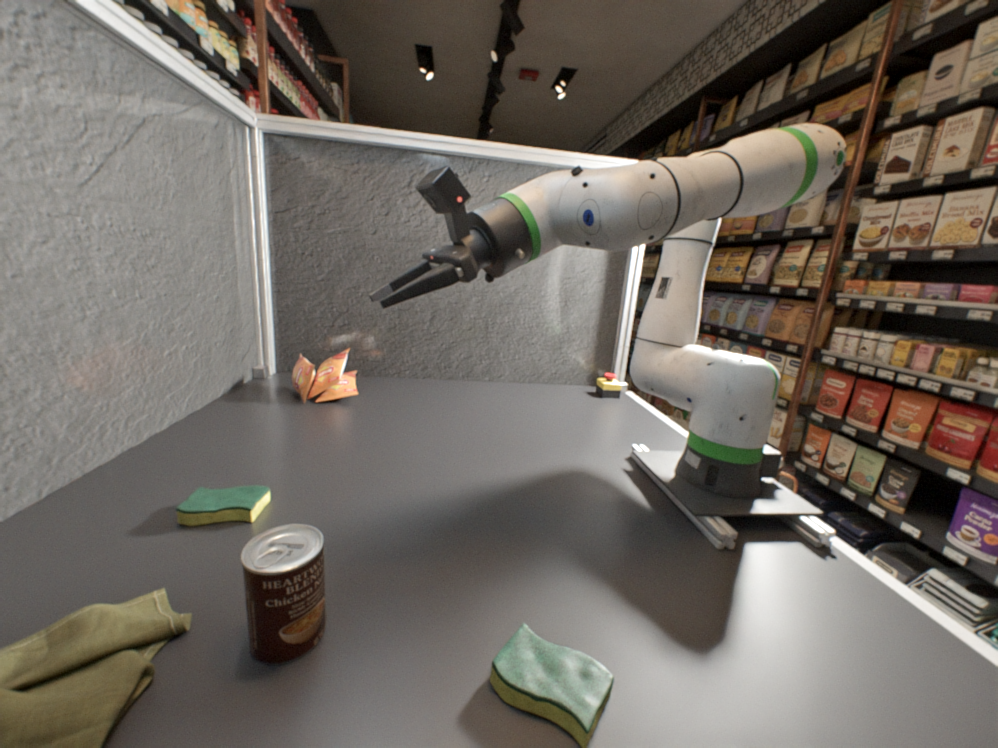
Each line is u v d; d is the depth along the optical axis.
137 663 0.394
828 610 0.560
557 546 0.646
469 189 1.378
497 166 1.372
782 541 0.707
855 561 0.669
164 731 0.359
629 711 0.408
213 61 1.313
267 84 1.549
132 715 0.369
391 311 1.443
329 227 1.352
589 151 4.902
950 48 1.621
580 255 1.479
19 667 0.399
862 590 0.603
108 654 0.412
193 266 1.021
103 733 0.341
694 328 0.882
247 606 0.416
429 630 0.480
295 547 0.435
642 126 3.529
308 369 1.173
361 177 1.328
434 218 1.386
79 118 0.694
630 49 2.871
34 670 0.386
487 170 1.371
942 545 1.432
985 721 0.426
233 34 1.491
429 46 3.043
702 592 0.574
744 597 0.571
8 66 0.580
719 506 0.732
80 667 0.402
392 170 1.335
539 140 5.017
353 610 0.498
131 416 0.840
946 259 1.451
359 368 1.478
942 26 1.497
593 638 0.487
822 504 1.932
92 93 0.716
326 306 1.412
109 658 0.409
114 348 0.790
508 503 0.754
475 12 2.597
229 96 1.073
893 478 1.628
